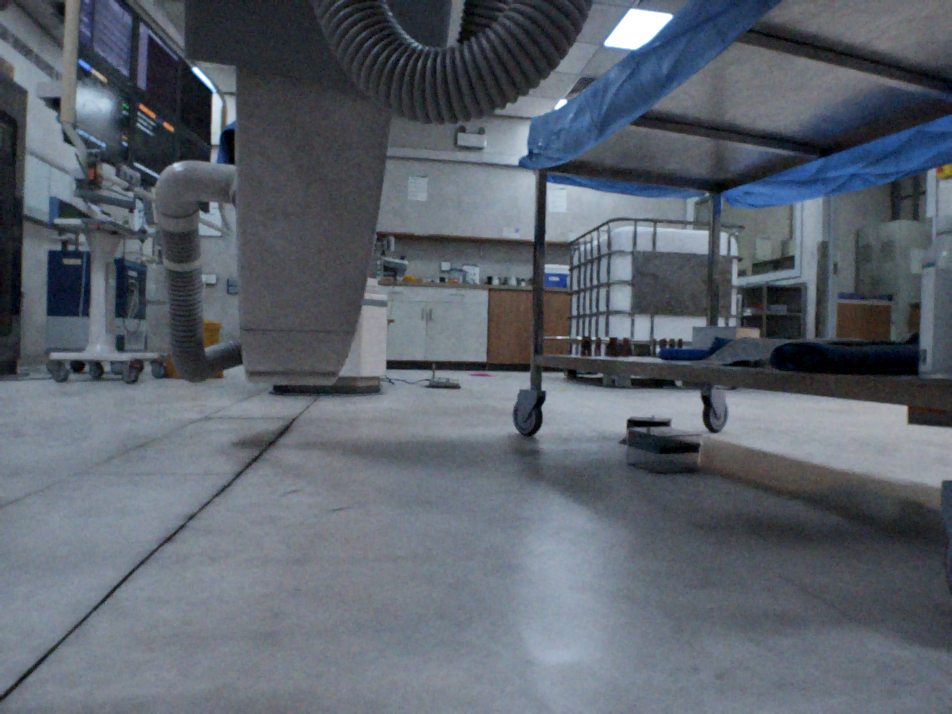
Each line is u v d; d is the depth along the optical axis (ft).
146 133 9.161
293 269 4.031
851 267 24.936
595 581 2.395
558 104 20.982
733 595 2.272
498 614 2.081
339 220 3.837
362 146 3.581
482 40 2.219
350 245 3.988
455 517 3.242
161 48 9.487
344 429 6.331
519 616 2.069
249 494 3.588
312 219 3.786
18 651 1.696
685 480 4.270
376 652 1.798
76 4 7.125
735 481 4.263
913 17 3.132
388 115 3.531
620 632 1.963
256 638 1.855
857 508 3.561
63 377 11.184
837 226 16.147
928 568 2.559
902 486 4.162
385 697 1.566
